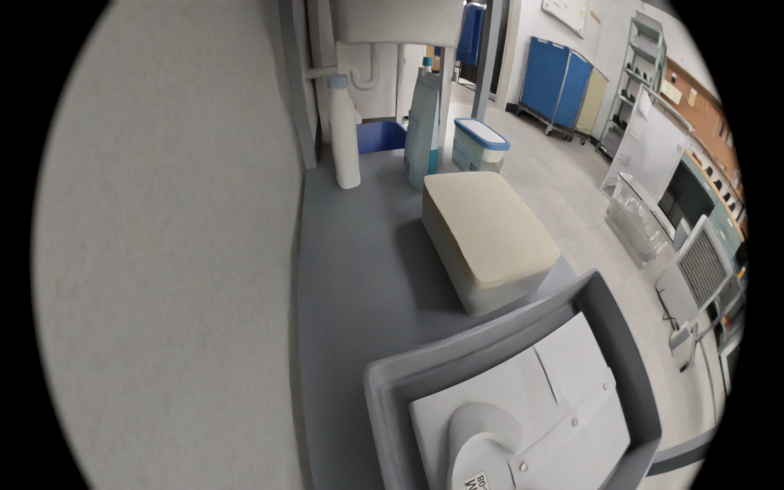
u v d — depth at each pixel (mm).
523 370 205
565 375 192
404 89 1050
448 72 499
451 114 1528
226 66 136
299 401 255
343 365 241
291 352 278
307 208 413
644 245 550
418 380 228
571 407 166
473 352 241
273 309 248
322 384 226
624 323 179
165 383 60
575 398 171
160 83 54
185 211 102
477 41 453
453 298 295
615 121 1244
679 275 337
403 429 196
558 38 1168
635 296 511
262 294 223
